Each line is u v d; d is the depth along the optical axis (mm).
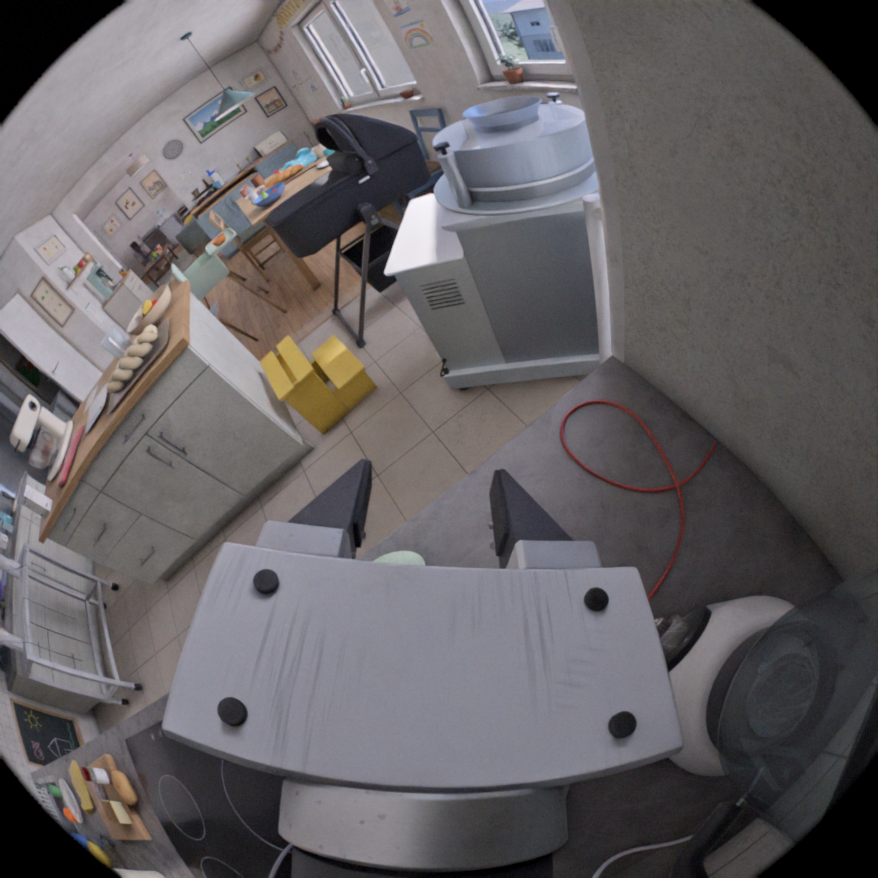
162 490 1439
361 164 1494
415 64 1565
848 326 145
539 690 65
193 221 4564
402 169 1596
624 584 86
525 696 64
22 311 1928
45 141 769
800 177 112
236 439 1524
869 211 73
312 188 1608
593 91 222
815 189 107
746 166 147
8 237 1368
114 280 3534
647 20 100
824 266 140
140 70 1084
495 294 1224
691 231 242
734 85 100
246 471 1659
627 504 402
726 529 342
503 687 65
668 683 63
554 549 106
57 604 1605
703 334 314
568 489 436
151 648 1656
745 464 362
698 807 190
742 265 216
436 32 1196
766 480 335
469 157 845
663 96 156
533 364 1480
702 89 124
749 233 189
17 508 1606
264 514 1807
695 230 237
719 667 179
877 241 80
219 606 71
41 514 1076
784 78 59
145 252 6646
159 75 1487
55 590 1661
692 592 328
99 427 1130
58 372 2297
